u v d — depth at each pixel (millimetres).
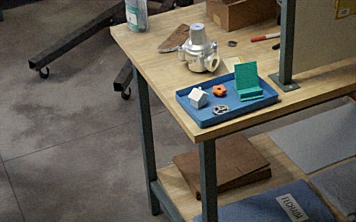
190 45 2093
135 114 3495
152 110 3515
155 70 2175
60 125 3455
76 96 3654
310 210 2556
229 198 2653
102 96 3641
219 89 2040
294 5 1911
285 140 2918
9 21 4375
